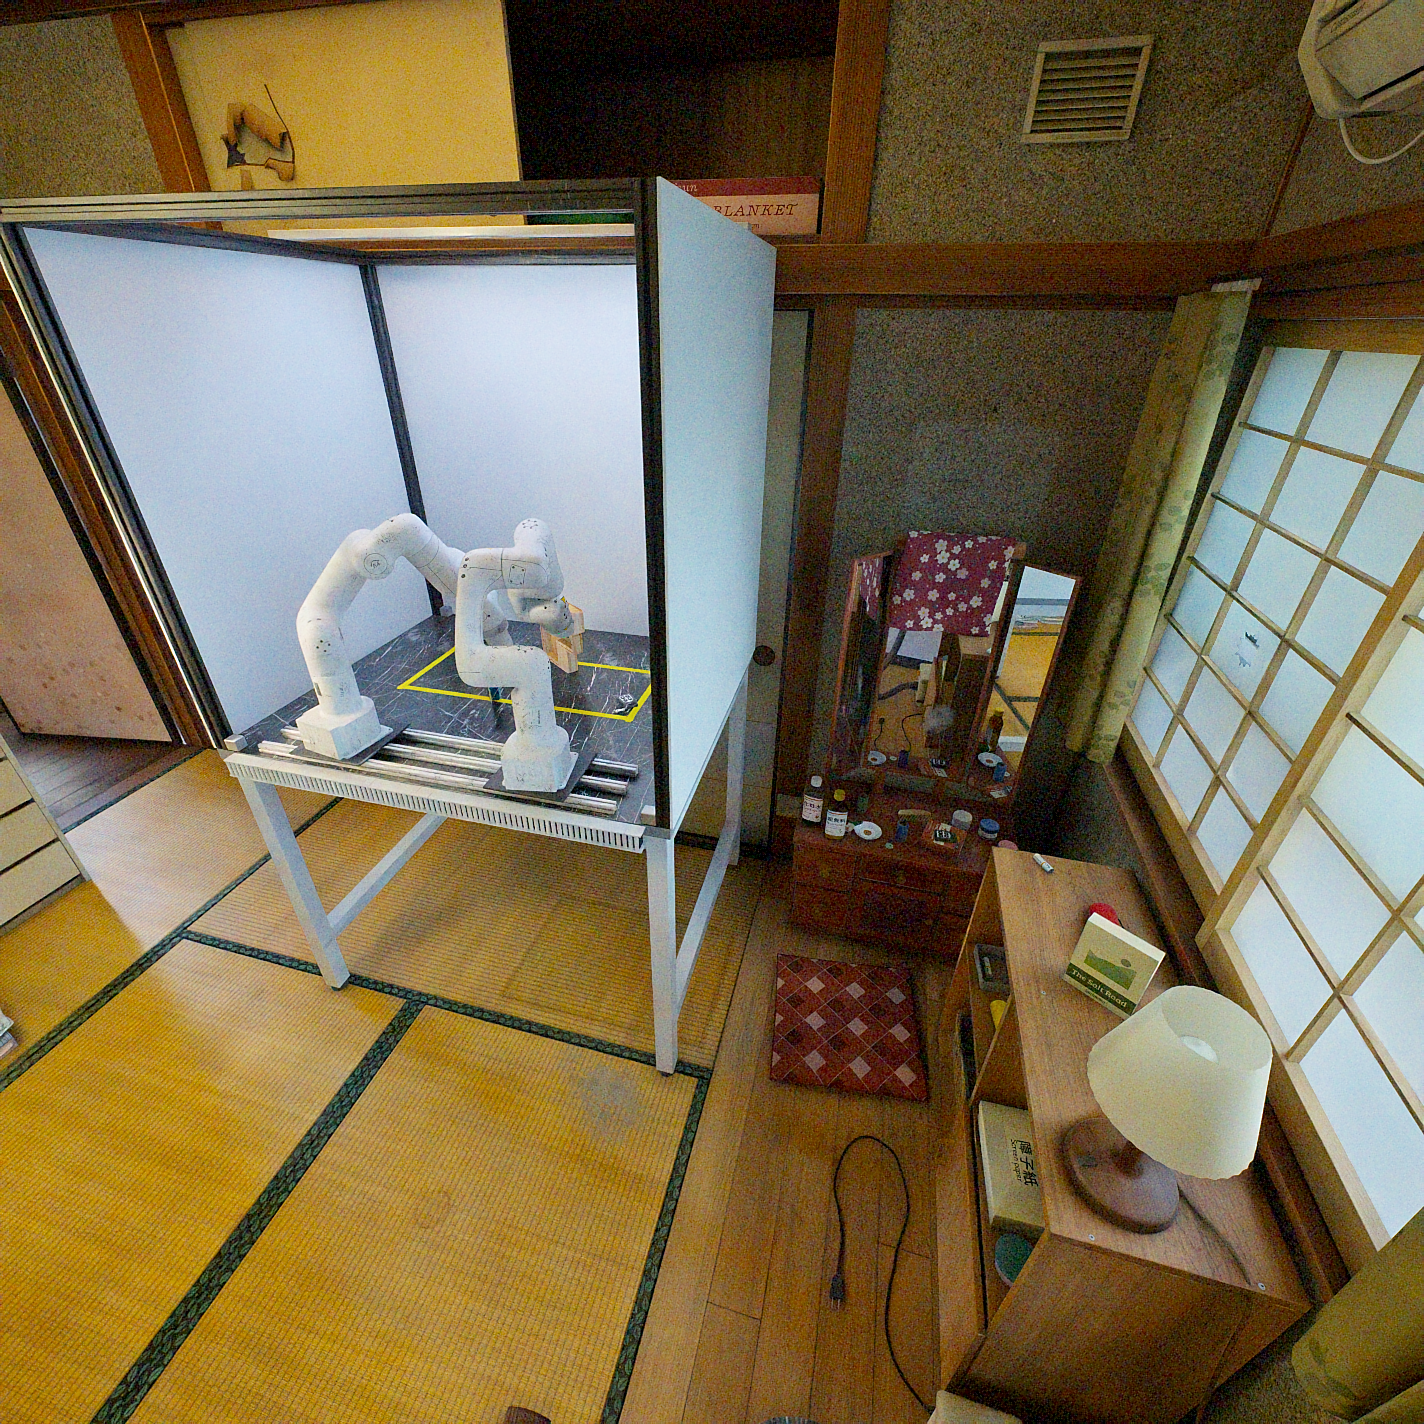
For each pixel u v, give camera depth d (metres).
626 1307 1.326
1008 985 1.484
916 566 1.710
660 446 0.929
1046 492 1.651
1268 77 1.224
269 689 1.620
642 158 2.192
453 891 2.284
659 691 1.139
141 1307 1.316
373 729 1.478
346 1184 1.507
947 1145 1.423
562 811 1.331
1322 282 1.074
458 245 1.713
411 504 2.011
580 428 1.801
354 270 1.697
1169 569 1.413
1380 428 1.014
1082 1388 1.033
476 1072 1.736
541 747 1.332
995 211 1.415
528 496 1.936
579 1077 1.728
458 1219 1.452
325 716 1.429
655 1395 1.217
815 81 1.989
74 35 1.715
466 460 1.929
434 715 1.640
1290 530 1.201
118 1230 1.426
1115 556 1.561
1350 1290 0.641
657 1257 1.397
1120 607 1.497
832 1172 1.542
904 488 1.731
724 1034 1.837
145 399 1.263
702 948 2.089
